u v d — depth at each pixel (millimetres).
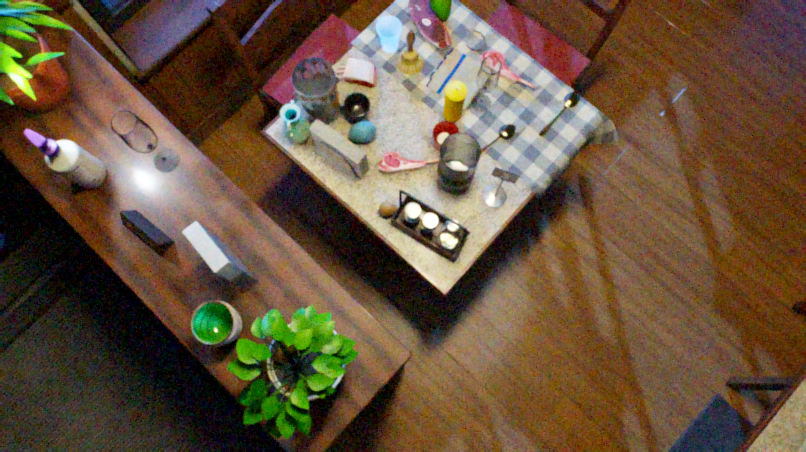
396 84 1727
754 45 2587
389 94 1719
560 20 2617
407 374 2239
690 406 2209
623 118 2500
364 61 1700
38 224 2091
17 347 2257
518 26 2089
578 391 2223
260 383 966
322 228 2381
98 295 2308
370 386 1238
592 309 2300
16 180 1797
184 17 1942
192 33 1936
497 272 2336
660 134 2482
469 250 1604
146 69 1894
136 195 1342
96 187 1347
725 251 2357
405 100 1714
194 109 2286
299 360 1074
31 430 2182
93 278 2324
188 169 1357
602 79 2546
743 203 2407
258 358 978
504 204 1636
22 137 1377
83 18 1601
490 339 2271
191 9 1949
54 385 2223
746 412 2204
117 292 2310
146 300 1282
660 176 2436
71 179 1271
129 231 1321
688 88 2535
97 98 1402
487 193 1638
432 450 2171
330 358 1037
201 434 2179
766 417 1500
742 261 2347
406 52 1685
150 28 1932
